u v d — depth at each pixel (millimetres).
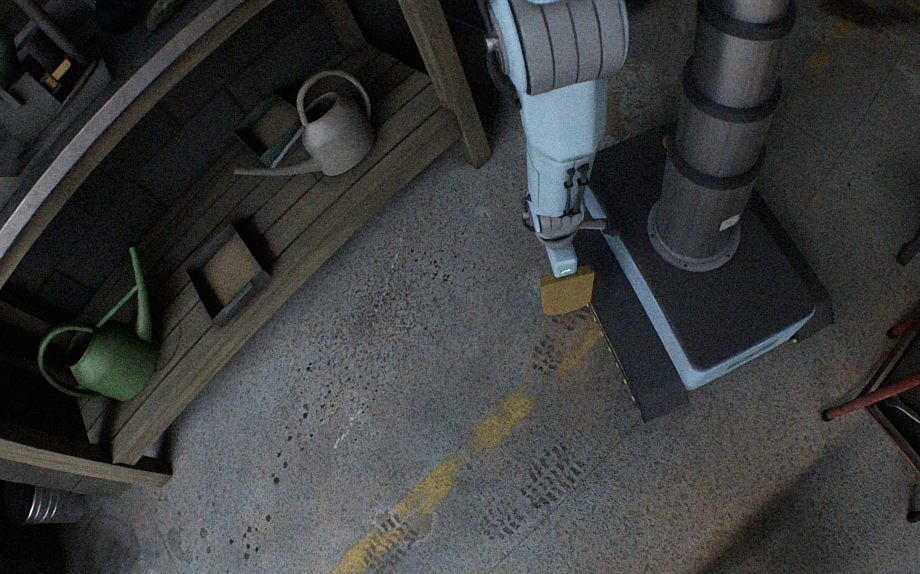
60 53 810
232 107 1370
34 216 630
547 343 1167
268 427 1262
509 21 314
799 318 805
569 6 305
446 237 1361
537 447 1074
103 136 654
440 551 1029
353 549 1074
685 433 1001
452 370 1200
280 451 1225
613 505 981
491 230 1334
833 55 1293
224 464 1250
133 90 622
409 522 1072
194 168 1404
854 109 1197
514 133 1455
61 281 1252
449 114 1225
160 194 1366
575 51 323
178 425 1342
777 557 839
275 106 1438
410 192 1460
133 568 1182
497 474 1071
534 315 1204
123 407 1126
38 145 630
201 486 1239
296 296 1414
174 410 1149
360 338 1301
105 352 1003
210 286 1193
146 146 1238
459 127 1271
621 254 1006
